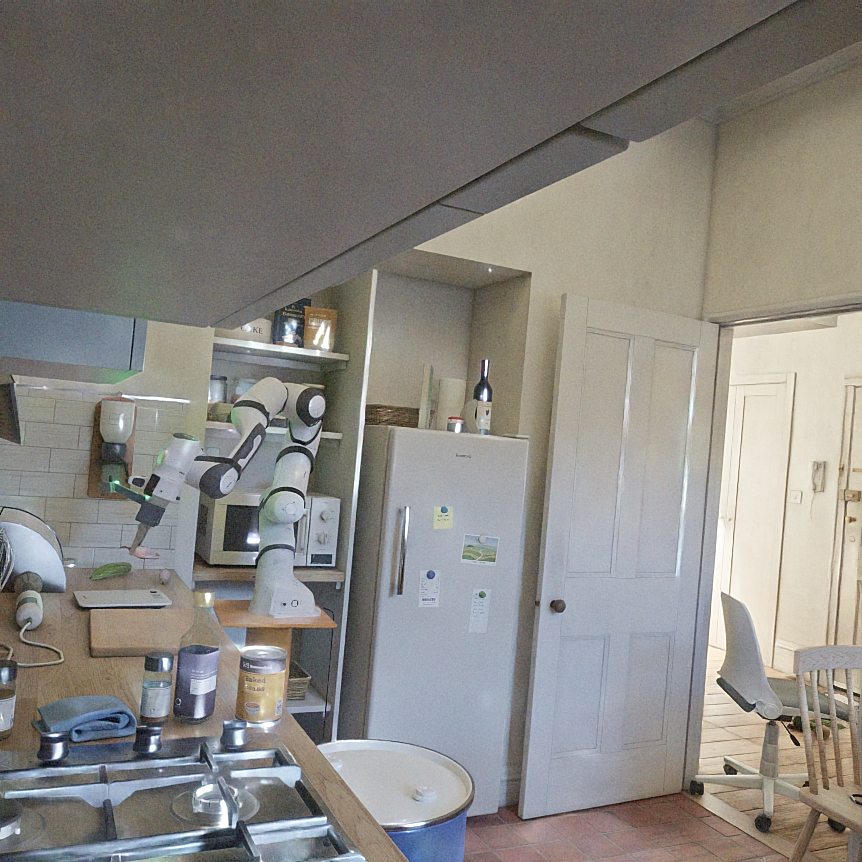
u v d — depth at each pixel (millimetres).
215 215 281
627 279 3400
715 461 3524
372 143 201
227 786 1014
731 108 3503
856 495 5339
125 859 825
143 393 2590
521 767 3222
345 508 2971
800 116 3184
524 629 3220
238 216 280
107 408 2444
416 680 2840
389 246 307
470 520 2918
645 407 3293
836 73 3049
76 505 2506
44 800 968
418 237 290
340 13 141
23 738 1162
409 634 2825
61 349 1144
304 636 3282
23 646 1618
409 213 259
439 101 173
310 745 1229
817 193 3081
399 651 2810
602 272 3344
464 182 224
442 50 151
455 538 2894
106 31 155
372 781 1638
